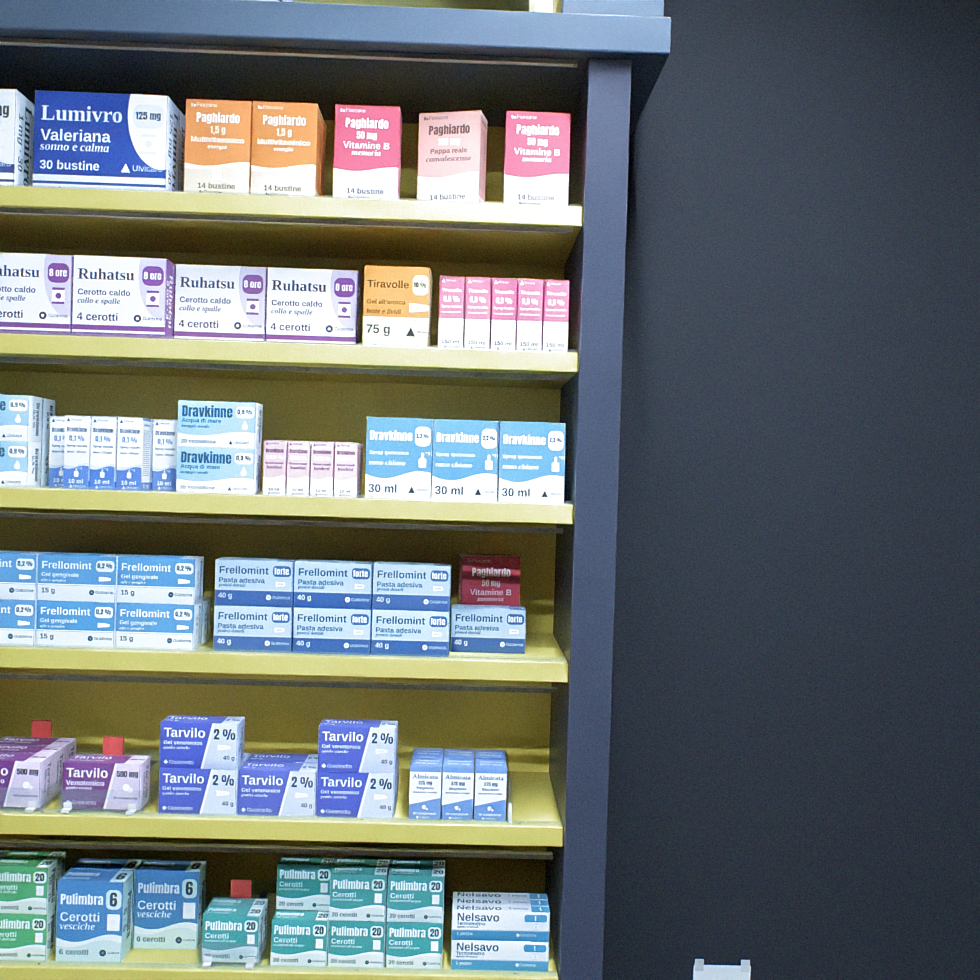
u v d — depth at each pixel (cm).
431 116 148.6
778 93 175.8
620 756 176.5
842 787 177.4
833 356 176.5
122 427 146.2
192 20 139.8
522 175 147.0
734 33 175.5
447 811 147.8
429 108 165.0
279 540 172.6
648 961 177.0
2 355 146.6
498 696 173.7
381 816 147.6
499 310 147.1
